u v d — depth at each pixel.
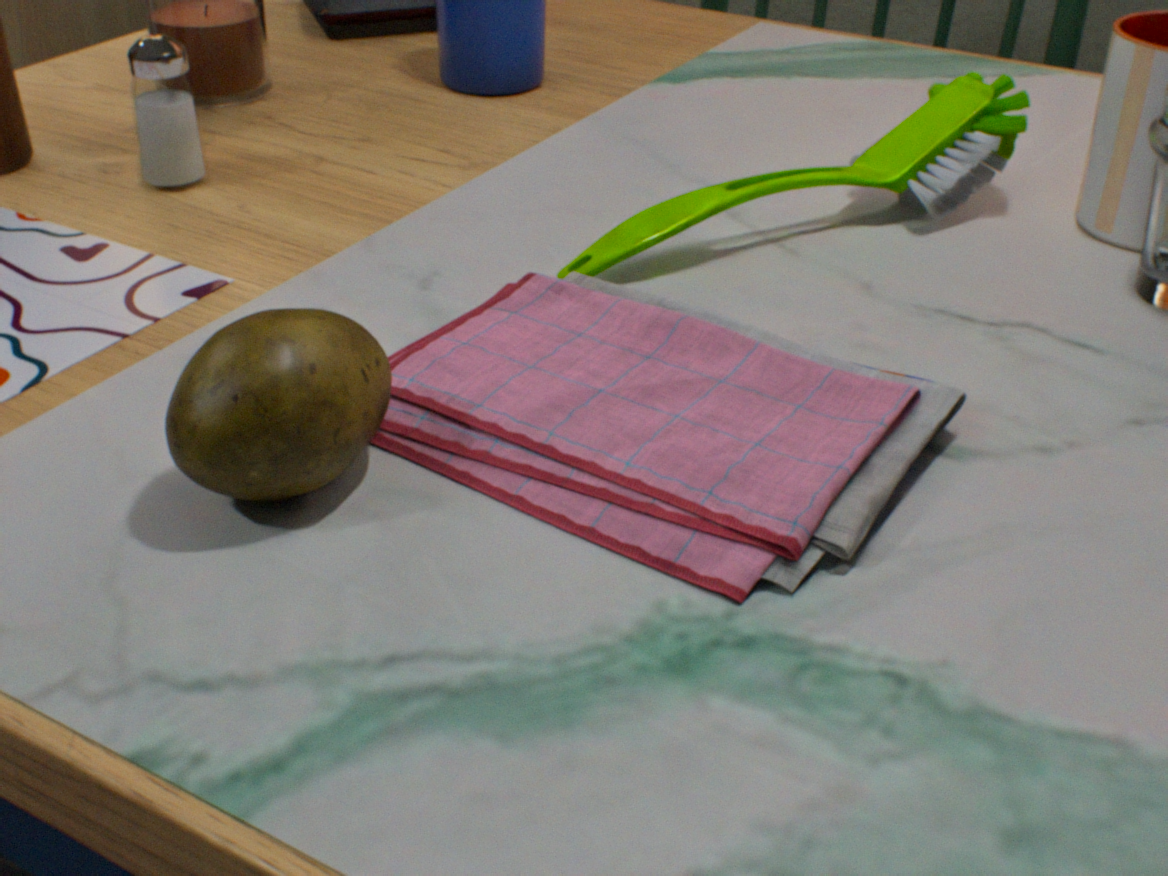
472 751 0.448
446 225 0.805
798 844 0.416
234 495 0.543
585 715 0.462
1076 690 0.474
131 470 0.585
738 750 0.449
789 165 0.890
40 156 0.896
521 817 0.424
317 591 0.517
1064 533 0.552
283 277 0.747
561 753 0.447
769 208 0.830
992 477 0.586
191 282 0.738
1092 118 0.972
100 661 0.483
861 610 0.510
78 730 0.454
